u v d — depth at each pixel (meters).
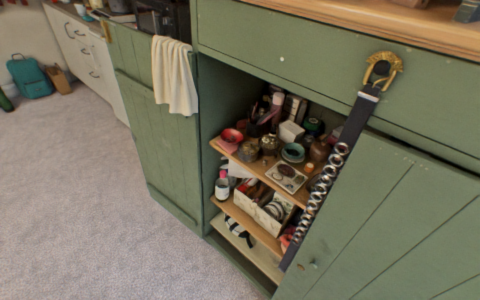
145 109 0.984
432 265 0.474
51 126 2.108
